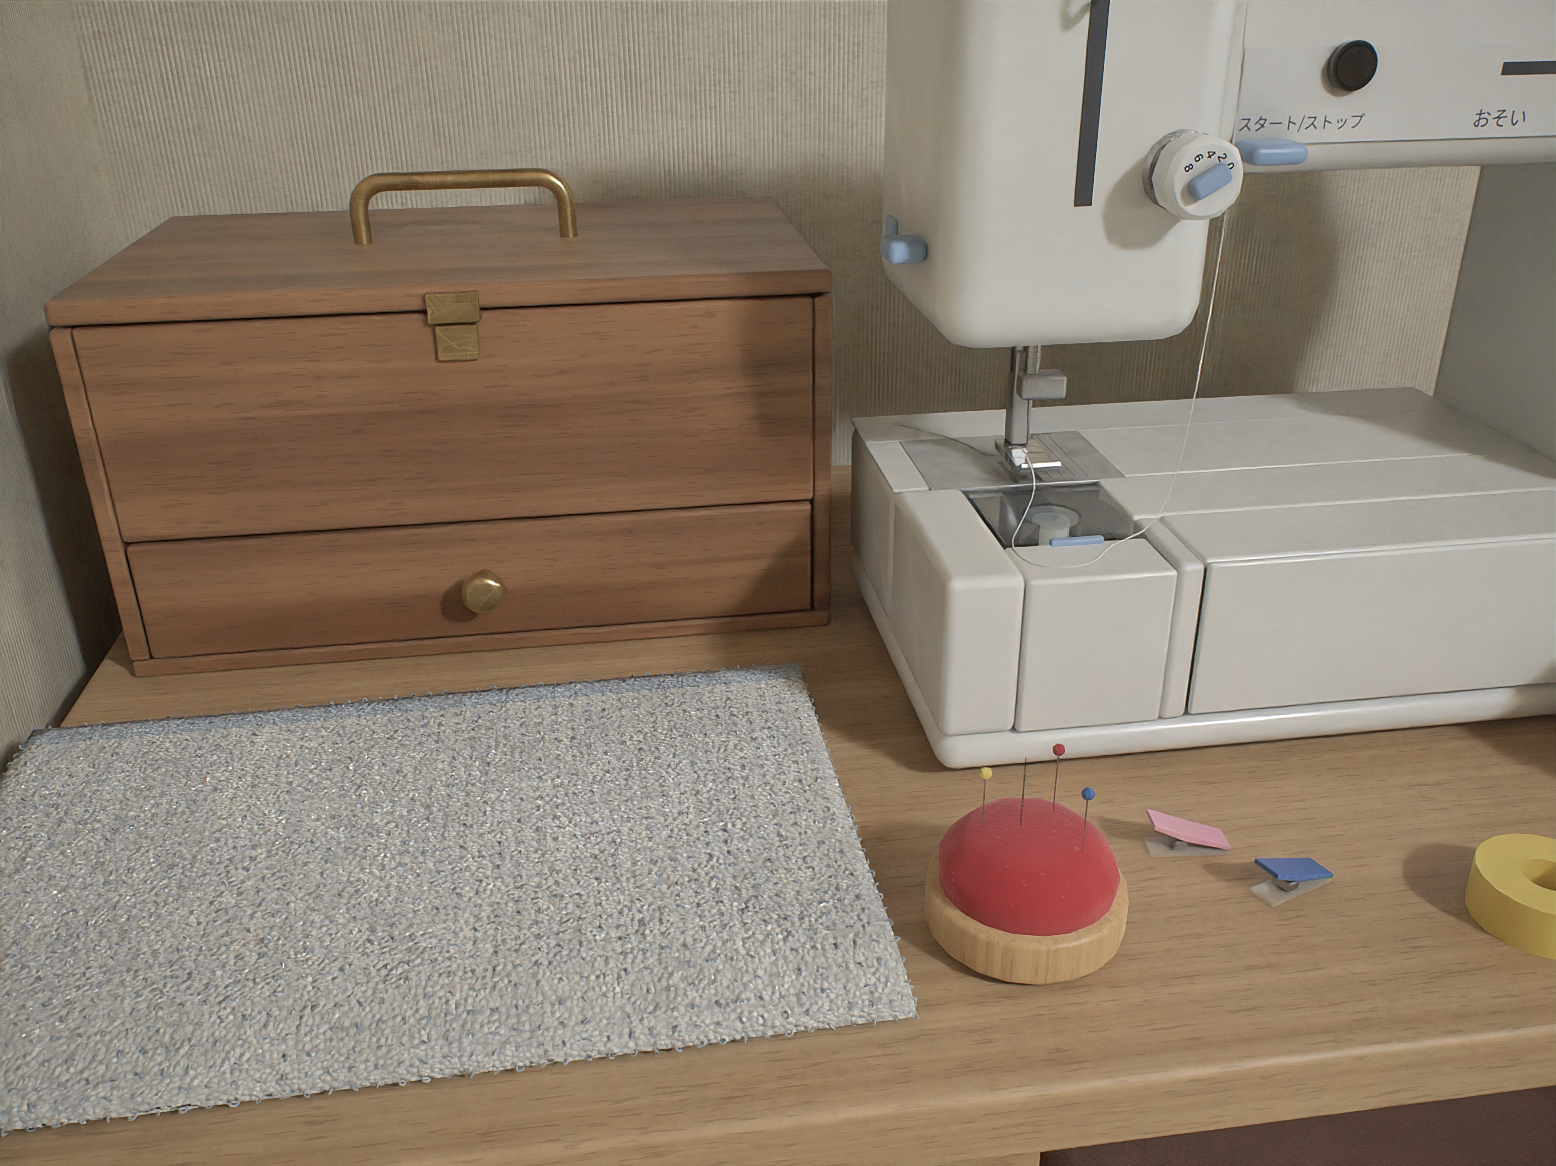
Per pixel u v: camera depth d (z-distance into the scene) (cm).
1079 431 58.2
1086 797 38.1
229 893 41.9
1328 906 42.4
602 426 54.6
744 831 44.6
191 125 67.9
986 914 38.6
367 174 70.2
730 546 57.6
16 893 42.0
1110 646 46.6
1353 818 46.6
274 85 67.7
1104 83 42.1
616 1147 34.3
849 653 57.8
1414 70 44.0
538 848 43.8
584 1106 35.3
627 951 39.1
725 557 57.8
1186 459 55.0
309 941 39.8
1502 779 48.7
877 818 46.9
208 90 67.4
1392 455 55.2
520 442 54.3
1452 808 47.1
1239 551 46.6
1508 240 56.4
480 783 47.3
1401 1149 65.5
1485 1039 37.4
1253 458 55.0
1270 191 77.7
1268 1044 37.1
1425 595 47.6
